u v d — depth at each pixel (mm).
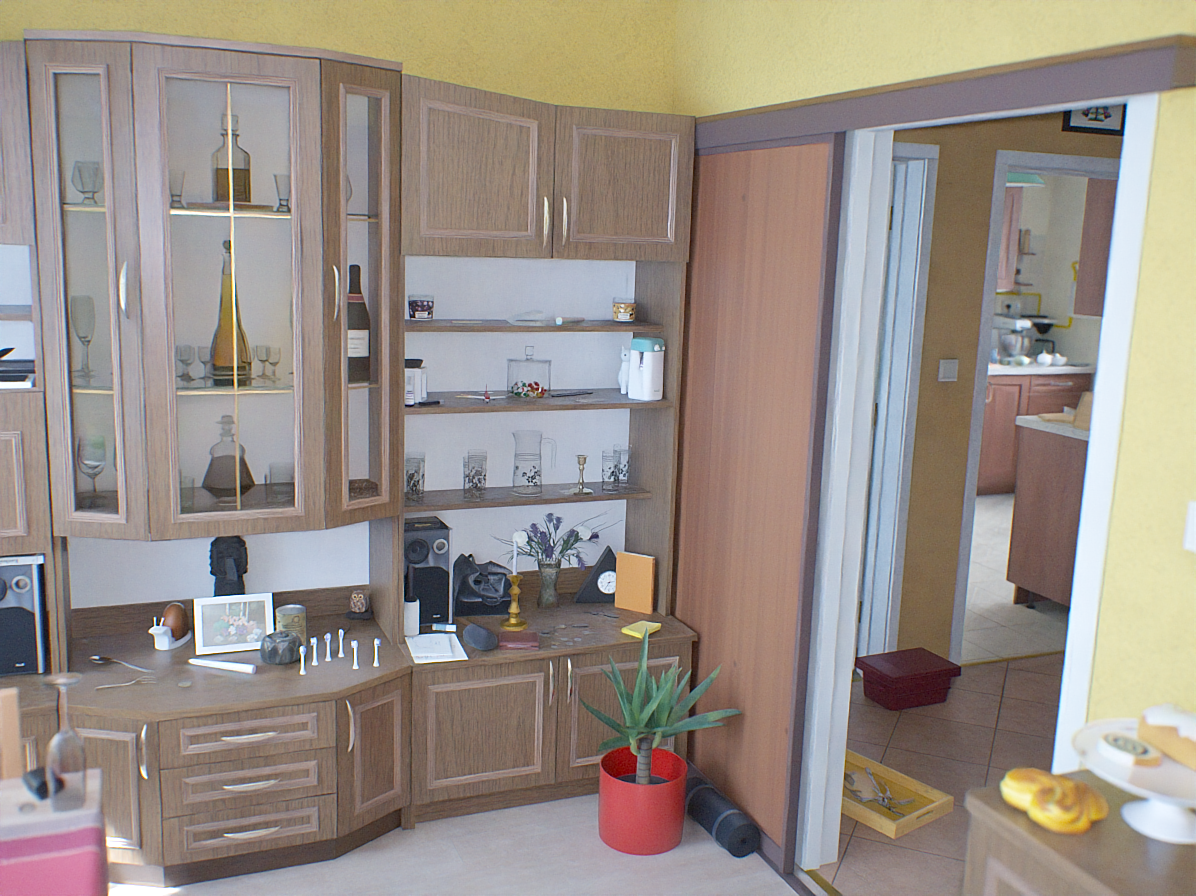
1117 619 2134
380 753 3151
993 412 7827
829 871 3164
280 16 3244
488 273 3594
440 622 3508
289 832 3014
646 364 3533
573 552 3882
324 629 3450
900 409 4326
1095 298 5059
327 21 3293
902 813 3473
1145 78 1915
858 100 2651
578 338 3748
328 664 3175
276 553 3501
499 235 3216
